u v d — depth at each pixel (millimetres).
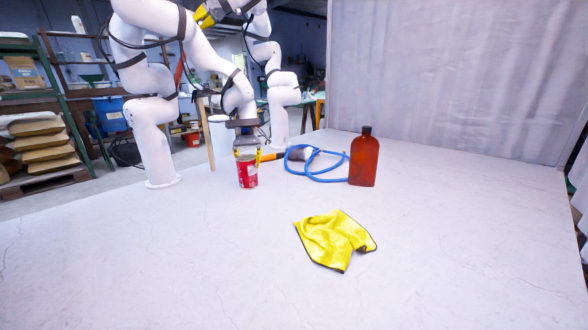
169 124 4375
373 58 1278
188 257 511
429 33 1065
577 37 779
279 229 593
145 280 456
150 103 751
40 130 2358
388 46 1198
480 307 385
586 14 753
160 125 4062
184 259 506
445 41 1034
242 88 767
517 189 748
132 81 692
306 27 9126
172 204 724
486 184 785
